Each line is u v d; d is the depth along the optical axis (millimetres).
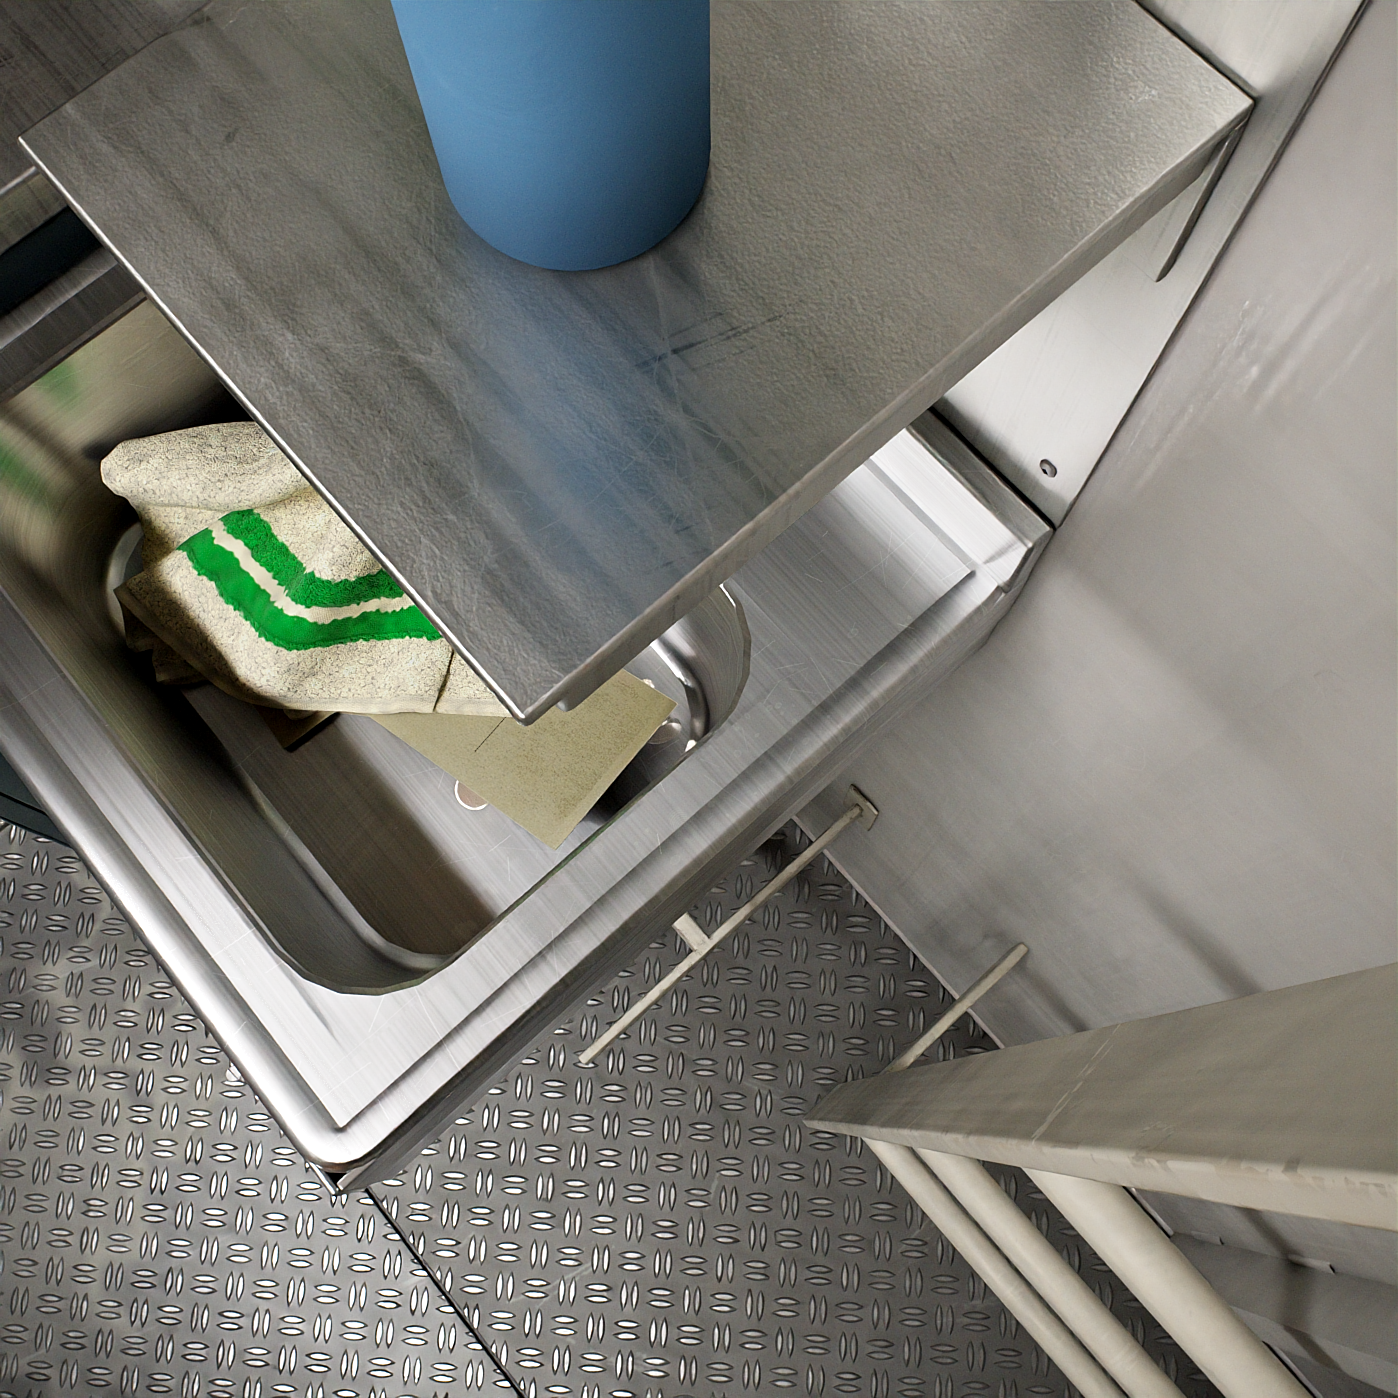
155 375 677
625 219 300
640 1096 1352
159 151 328
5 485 650
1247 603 479
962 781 875
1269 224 354
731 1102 1349
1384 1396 1065
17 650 590
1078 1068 394
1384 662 439
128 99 333
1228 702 536
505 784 654
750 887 1407
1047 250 315
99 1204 1337
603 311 313
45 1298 1313
